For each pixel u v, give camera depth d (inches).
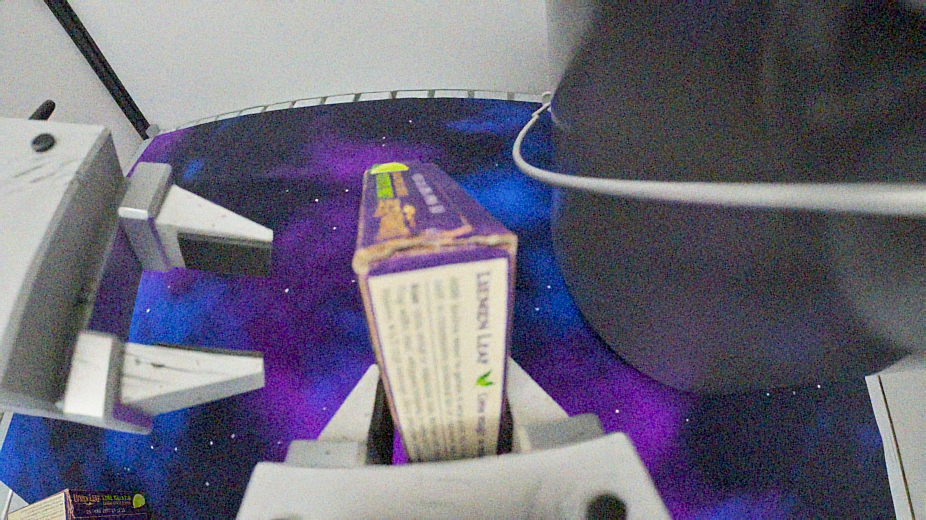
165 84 13.51
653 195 2.03
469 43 12.99
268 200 11.96
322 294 9.88
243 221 3.22
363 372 8.74
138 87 13.22
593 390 8.31
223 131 14.86
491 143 12.95
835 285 1.98
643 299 5.31
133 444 7.16
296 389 8.48
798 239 2.12
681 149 2.87
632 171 3.86
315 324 9.42
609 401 8.13
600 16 2.83
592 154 4.65
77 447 6.78
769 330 3.18
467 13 11.70
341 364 8.83
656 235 4.08
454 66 14.10
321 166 12.66
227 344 9.12
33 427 6.81
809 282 2.25
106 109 12.47
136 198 2.43
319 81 14.81
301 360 8.89
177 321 9.47
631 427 7.73
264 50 12.87
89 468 6.49
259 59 13.28
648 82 2.76
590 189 2.68
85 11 8.24
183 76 13.32
